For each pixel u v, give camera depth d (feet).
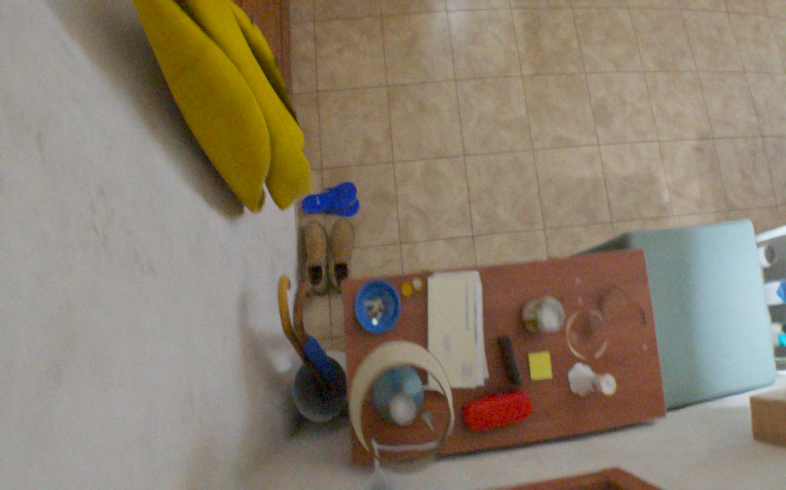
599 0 6.977
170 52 1.684
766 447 2.267
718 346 3.703
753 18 7.101
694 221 6.403
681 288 3.751
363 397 2.134
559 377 3.259
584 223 6.333
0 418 1.015
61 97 1.379
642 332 3.334
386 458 3.127
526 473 2.681
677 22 6.982
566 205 6.368
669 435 2.939
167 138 2.233
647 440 2.927
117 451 1.561
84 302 1.458
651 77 6.776
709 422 3.043
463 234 6.247
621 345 3.312
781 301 3.953
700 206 6.447
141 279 1.879
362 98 6.533
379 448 3.136
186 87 1.887
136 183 1.888
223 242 3.018
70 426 1.311
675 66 6.833
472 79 6.647
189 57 1.714
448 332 3.254
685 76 6.811
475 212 6.305
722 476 2.048
